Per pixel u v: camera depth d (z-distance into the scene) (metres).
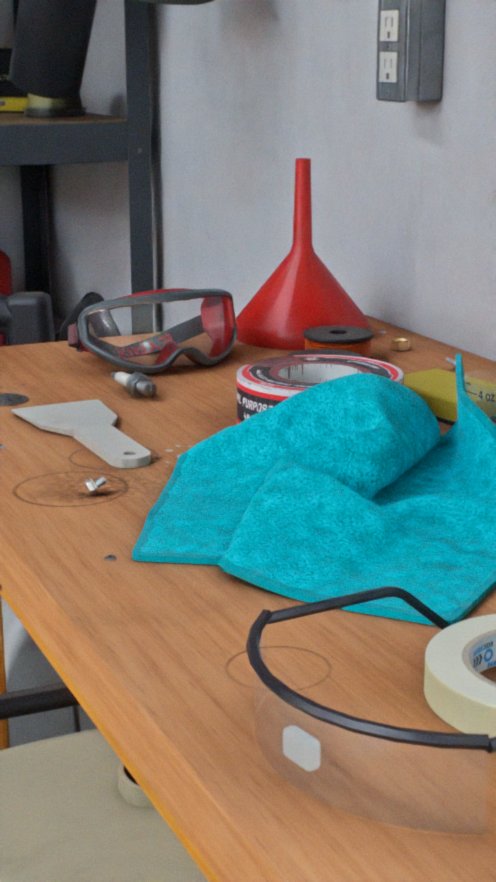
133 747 0.672
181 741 0.625
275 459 0.986
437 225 1.429
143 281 2.152
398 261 1.509
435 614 0.711
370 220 1.555
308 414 0.993
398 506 0.906
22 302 1.565
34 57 2.013
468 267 1.385
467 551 0.840
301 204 1.425
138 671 0.694
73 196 2.556
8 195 2.680
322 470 0.910
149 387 1.204
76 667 0.751
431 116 1.416
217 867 0.582
